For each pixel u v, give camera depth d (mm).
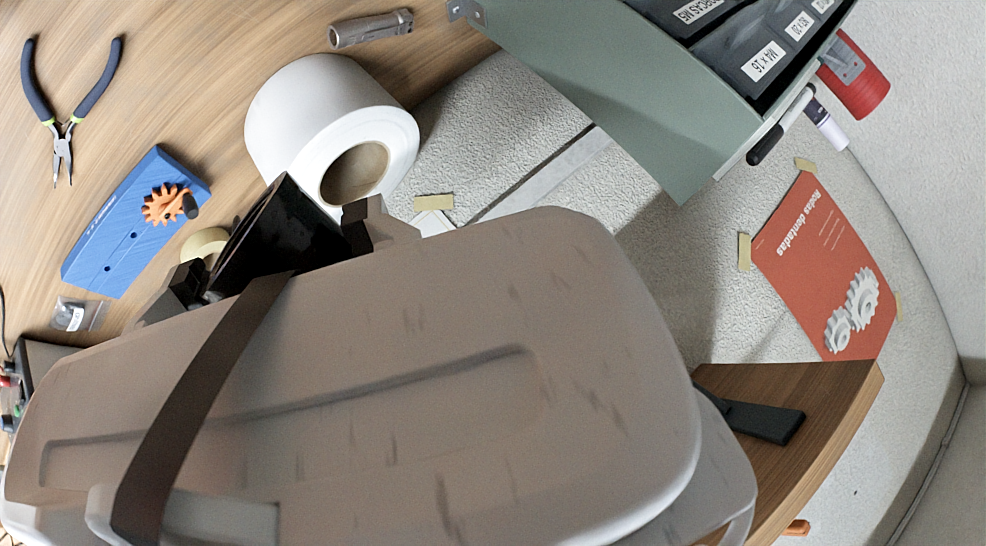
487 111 481
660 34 212
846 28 299
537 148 464
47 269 203
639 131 315
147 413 59
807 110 309
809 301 388
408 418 58
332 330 71
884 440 328
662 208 435
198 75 233
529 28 328
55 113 139
